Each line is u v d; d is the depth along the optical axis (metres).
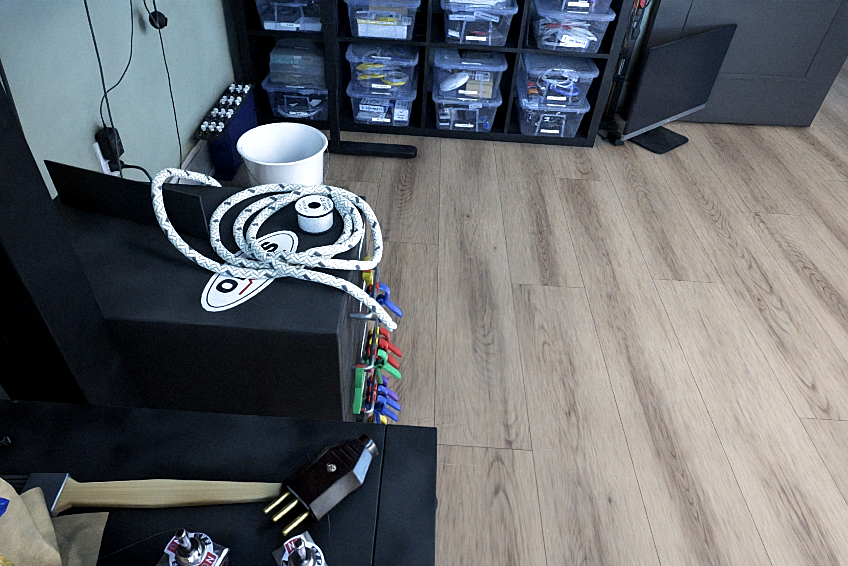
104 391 0.627
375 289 0.766
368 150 2.248
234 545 0.345
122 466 0.381
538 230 1.942
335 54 2.016
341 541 0.351
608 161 2.342
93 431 0.400
